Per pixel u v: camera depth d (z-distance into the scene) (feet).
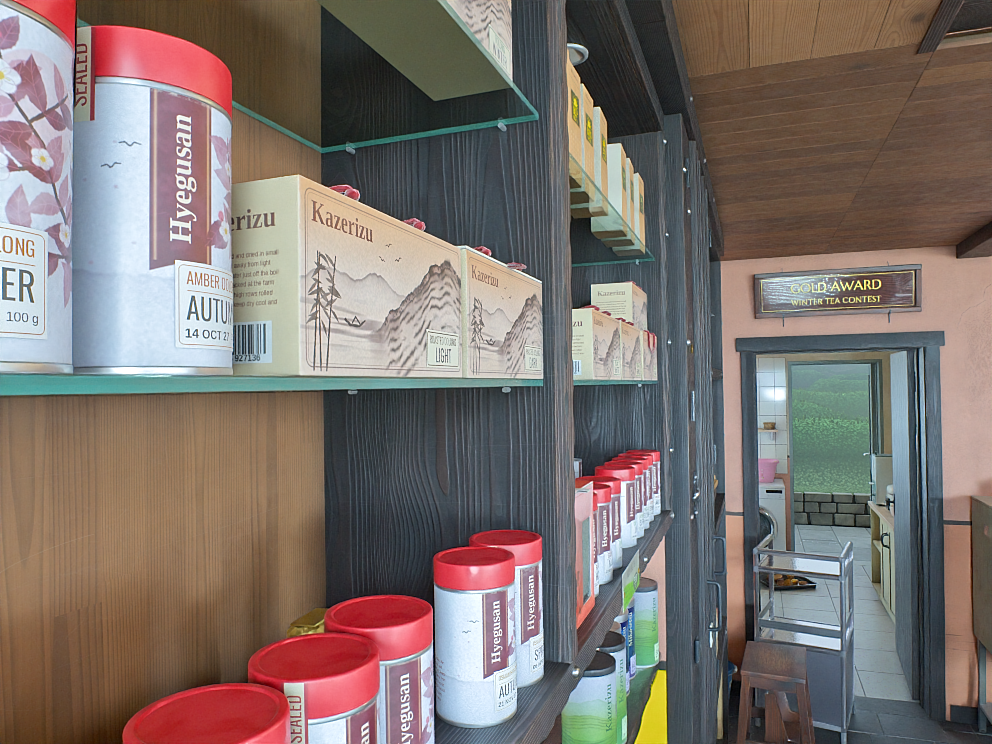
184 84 0.928
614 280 5.370
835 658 11.440
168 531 1.985
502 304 2.015
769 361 23.568
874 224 10.455
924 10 4.358
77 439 1.720
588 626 2.738
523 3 2.452
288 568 2.495
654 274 5.265
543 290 2.415
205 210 0.954
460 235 2.526
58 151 0.763
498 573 1.962
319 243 1.172
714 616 7.313
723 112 6.036
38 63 0.732
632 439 5.309
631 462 4.459
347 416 2.683
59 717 1.651
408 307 1.477
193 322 0.932
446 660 1.965
